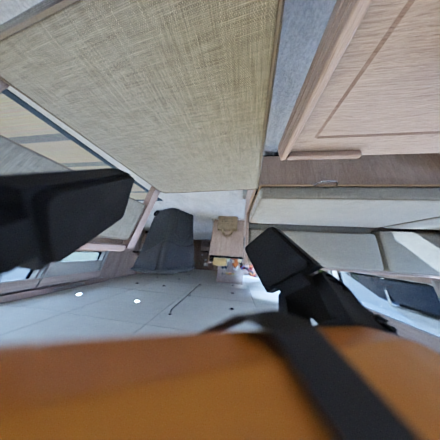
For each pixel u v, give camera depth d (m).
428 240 0.946
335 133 0.212
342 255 0.971
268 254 0.073
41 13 0.141
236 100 0.208
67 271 2.461
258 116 0.230
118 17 0.139
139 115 0.240
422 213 0.661
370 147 0.233
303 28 0.343
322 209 0.696
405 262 0.919
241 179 0.427
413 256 0.923
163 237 1.649
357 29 0.116
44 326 1.314
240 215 2.052
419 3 0.102
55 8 0.137
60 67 0.181
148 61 0.170
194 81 0.187
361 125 0.197
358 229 1.062
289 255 0.062
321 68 0.137
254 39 0.148
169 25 0.142
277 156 0.720
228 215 2.095
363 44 0.123
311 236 1.036
